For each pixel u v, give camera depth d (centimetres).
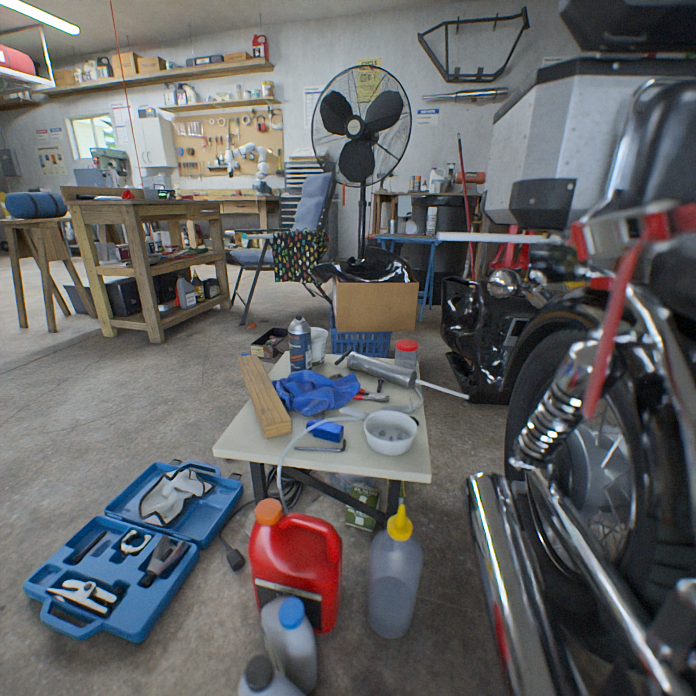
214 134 458.9
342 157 262.5
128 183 524.0
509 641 44.1
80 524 91.9
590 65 49.7
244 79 424.4
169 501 93.4
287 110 426.0
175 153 485.0
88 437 126.8
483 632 69.4
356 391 91.0
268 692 45.2
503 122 72.5
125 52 447.9
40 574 75.8
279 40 397.7
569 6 44.2
